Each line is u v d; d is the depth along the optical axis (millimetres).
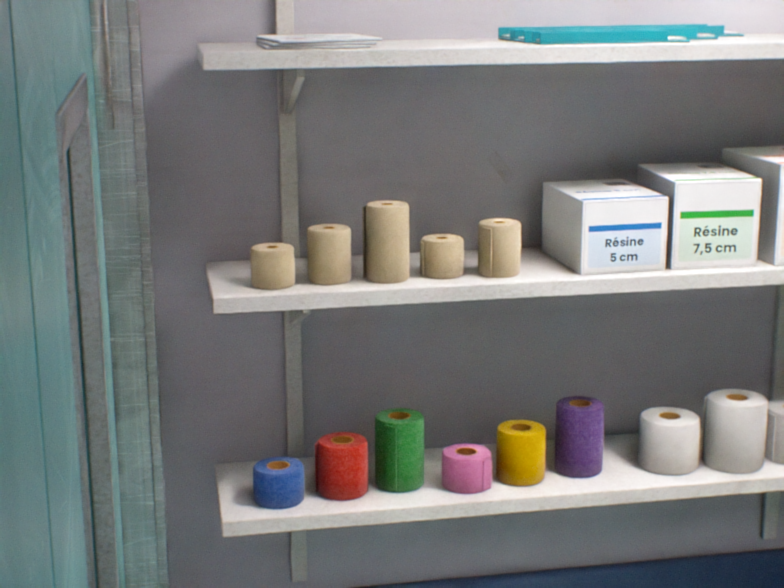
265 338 1833
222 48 1576
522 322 1899
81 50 954
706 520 2036
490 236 1651
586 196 1689
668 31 1683
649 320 1935
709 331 1958
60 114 676
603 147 1857
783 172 1696
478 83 1801
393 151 1802
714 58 1624
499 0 1778
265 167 1775
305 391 1863
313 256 1636
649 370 1955
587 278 1665
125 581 1264
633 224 1680
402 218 1628
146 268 1202
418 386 1893
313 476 1799
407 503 1705
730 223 1703
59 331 633
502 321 1893
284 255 1610
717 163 1834
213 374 1832
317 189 1795
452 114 1805
